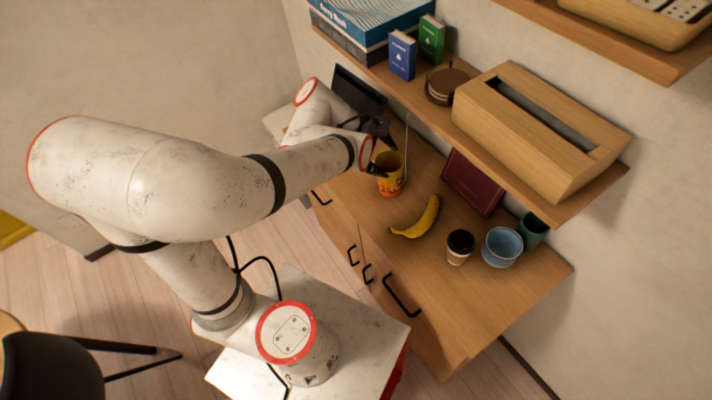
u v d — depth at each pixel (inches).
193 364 62.13
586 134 22.10
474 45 30.37
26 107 50.79
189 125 67.51
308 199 77.96
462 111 26.15
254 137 78.62
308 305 35.11
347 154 25.12
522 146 22.66
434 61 31.54
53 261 76.16
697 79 18.70
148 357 63.41
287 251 72.94
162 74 58.55
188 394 59.52
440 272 35.07
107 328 66.98
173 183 13.31
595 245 30.93
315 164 20.35
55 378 35.19
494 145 24.98
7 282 74.26
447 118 28.19
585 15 14.79
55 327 67.92
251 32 62.53
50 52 48.25
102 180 13.61
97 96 55.13
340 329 33.57
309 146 21.19
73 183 14.06
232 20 59.30
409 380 58.01
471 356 30.65
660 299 28.19
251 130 76.85
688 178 21.66
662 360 31.51
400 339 32.64
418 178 41.67
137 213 13.42
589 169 20.99
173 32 55.36
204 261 20.84
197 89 63.72
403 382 57.92
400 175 37.47
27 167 14.68
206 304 23.22
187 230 14.00
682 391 31.48
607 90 22.94
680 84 19.45
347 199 40.83
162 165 13.40
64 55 49.35
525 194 23.70
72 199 14.46
